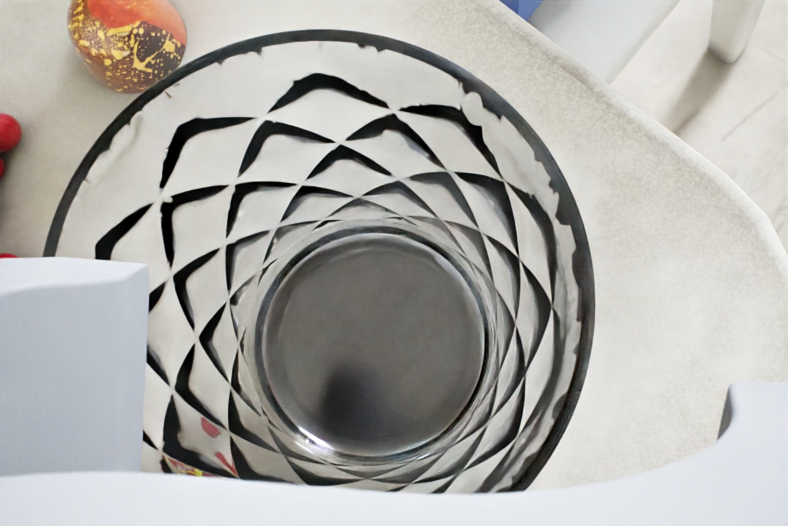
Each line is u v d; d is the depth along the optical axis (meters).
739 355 0.247
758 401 0.089
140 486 0.055
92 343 0.104
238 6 0.268
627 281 0.251
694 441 0.245
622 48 0.536
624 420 0.247
